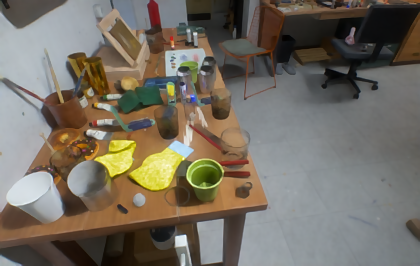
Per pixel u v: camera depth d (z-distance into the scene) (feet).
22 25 2.455
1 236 1.770
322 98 7.885
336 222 4.470
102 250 3.833
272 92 8.247
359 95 7.991
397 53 9.264
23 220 1.869
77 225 1.828
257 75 9.282
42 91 2.678
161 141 2.570
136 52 3.884
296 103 7.677
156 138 2.611
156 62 4.225
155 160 2.205
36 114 2.530
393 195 4.909
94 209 1.894
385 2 7.898
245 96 8.072
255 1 9.422
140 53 3.829
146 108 3.078
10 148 2.118
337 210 4.664
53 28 3.052
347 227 4.389
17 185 1.729
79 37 3.808
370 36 6.626
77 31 3.757
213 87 3.315
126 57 3.533
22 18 2.466
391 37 6.606
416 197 4.862
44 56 2.788
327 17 7.894
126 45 3.655
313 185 5.142
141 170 2.124
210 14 15.519
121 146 2.418
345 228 4.375
